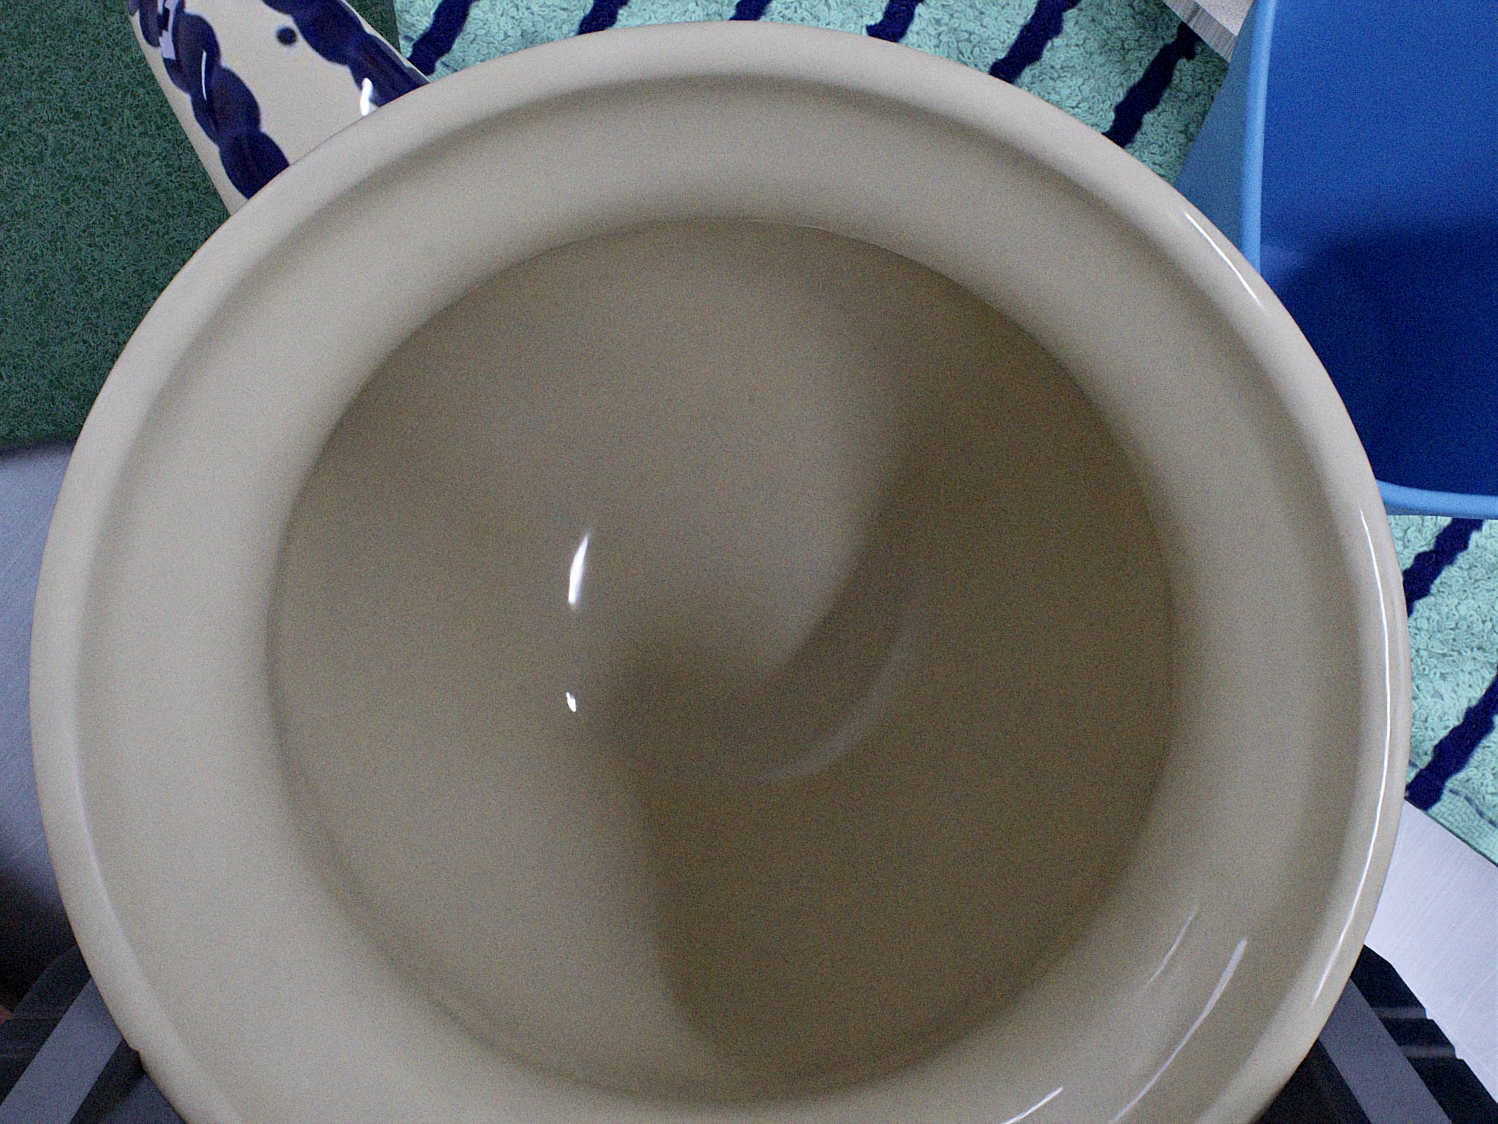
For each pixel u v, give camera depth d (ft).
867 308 0.510
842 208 0.292
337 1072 0.302
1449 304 0.638
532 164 0.278
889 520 0.560
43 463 0.781
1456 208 0.604
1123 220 0.261
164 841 0.292
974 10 0.734
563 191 0.286
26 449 0.782
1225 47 0.673
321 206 0.260
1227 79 0.430
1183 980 0.298
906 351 0.520
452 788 0.518
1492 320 0.605
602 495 0.562
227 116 0.321
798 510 0.565
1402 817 0.722
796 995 0.474
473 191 0.279
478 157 0.272
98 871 0.274
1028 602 0.529
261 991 0.300
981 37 0.733
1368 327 0.703
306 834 0.340
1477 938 0.718
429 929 0.434
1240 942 0.291
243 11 0.318
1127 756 0.439
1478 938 0.718
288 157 0.323
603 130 0.274
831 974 0.484
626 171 0.284
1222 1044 0.285
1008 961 0.417
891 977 0.465
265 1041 0.296
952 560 0.552
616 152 0.279
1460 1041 0.717
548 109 0.263
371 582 0.500
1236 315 0.260
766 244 0.485
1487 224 0.594
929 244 0.295
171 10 0.323
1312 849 0.282
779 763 0.569
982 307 0.460
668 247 0.485
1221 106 0.449
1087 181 0.257
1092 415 0.442
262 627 0.322
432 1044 0.323
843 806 0.556
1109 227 0.267
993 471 0.528
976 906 0.478
